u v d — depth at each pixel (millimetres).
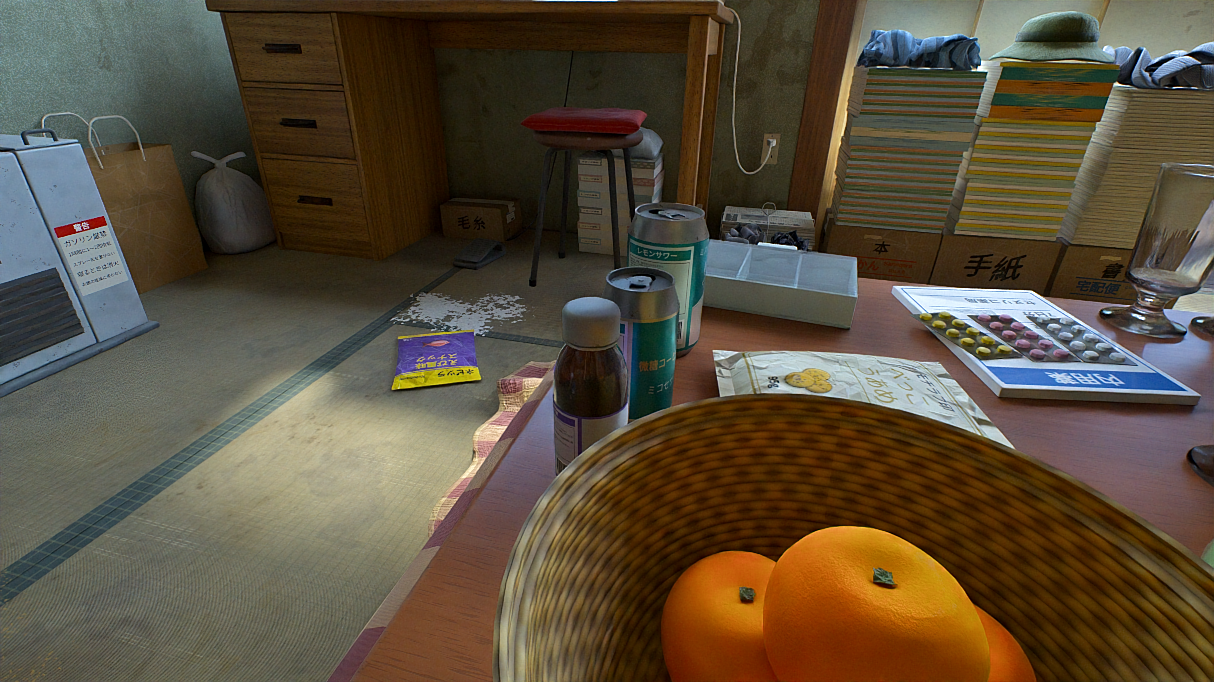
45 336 1165
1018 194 1535
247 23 1577
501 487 343
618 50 1784
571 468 230
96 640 658
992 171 1524
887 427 275
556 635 208
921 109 1491
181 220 1632
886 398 386
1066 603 227
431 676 240
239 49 1617
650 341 360
